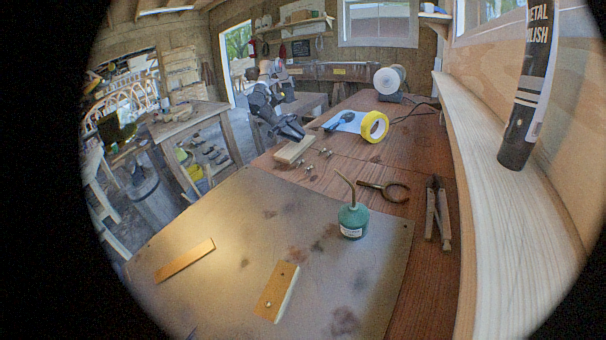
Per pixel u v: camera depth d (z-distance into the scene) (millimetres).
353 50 2293
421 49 1931
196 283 164
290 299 187
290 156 536
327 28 2288
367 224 293
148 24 1730
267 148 2342
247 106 4326
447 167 491
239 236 283
